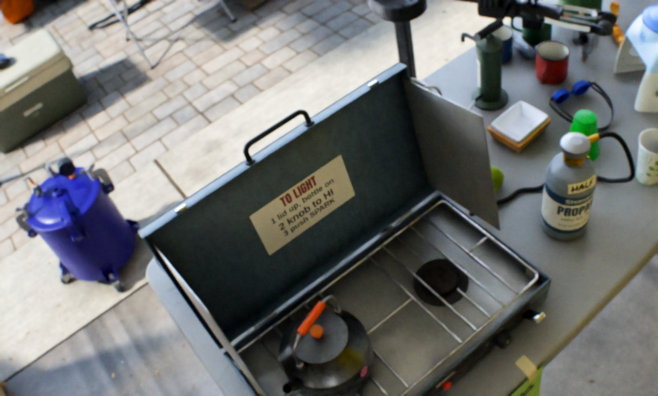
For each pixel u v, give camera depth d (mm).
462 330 1074
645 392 1666
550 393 1735
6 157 3020
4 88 2827
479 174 1059
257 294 1137
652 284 1893
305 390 981
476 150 1022
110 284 2326
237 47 3244
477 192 1102
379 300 1148
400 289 1155
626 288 1906
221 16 3498
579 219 1162
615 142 1364
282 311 1145
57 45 2951
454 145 1077
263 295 1146
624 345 1780
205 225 1009
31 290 2380
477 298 1110
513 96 1527
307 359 960
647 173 1237
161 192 2612
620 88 1477
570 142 1067
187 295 1021
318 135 1064
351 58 2986
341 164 1121
